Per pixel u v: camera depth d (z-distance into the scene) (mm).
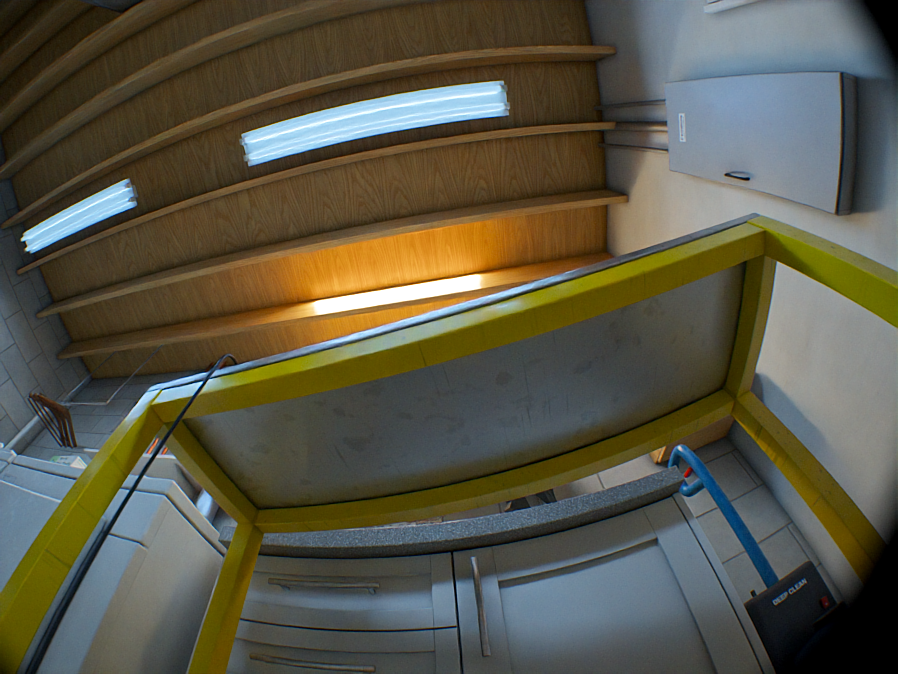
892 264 329
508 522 525
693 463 626
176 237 2057
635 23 1129
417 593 473
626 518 491
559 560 464
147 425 400
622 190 1717
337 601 474
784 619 218
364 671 327
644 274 327
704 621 268
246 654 377
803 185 543
